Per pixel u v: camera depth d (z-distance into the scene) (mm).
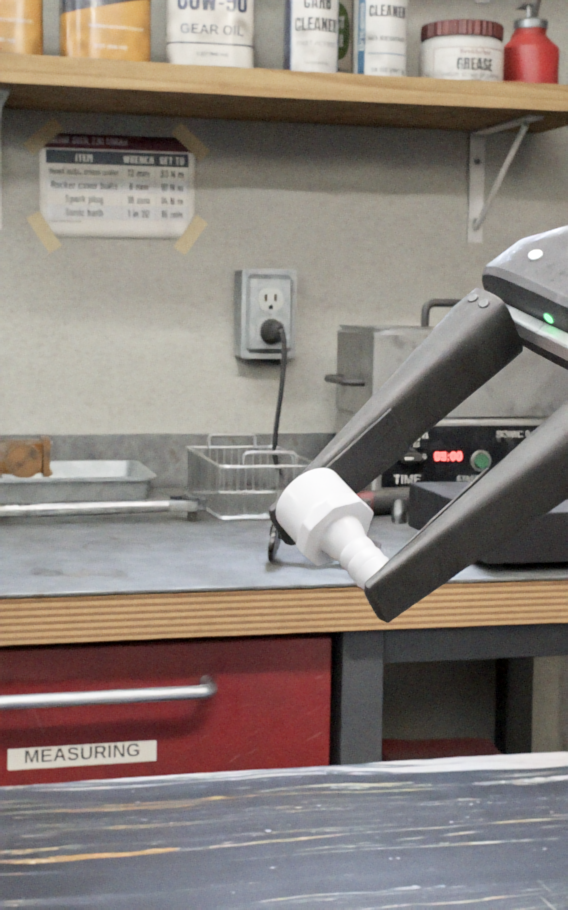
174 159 1915
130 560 1396
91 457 1912
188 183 1921
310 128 1957
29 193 1875
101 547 1465
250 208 1947
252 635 1348
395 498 1663
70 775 1302
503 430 1807
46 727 1293
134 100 1752
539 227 2049
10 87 1665
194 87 1675
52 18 1864
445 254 2019
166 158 1913
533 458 522
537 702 2111
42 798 1124
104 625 1257
